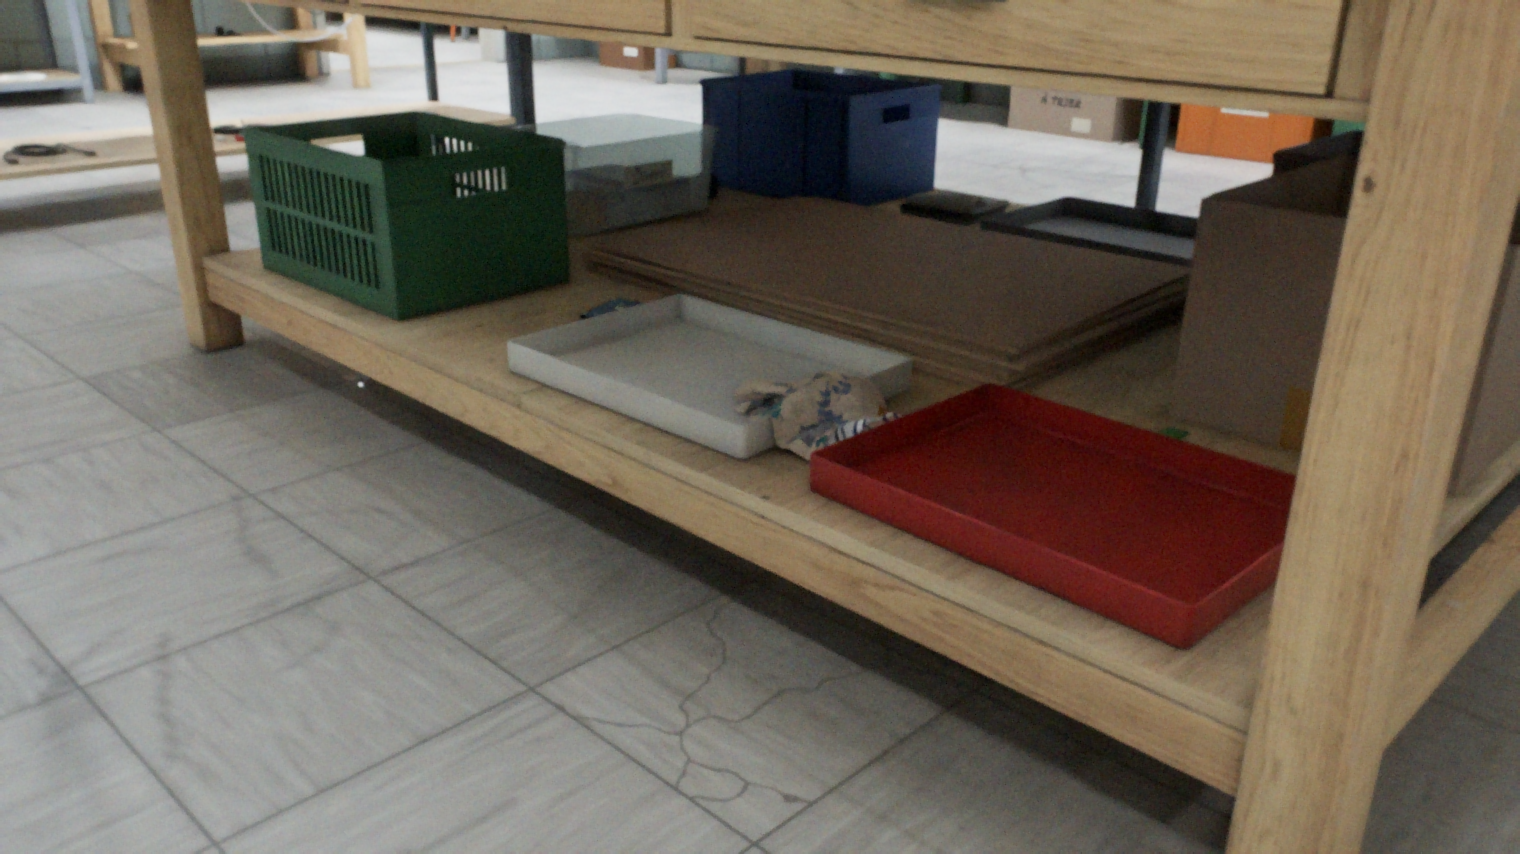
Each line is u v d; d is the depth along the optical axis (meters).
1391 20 0.672
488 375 1.494
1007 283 1.738
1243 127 3.912
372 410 1.829
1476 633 1.086
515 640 1.243
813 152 2.405
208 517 1.494
